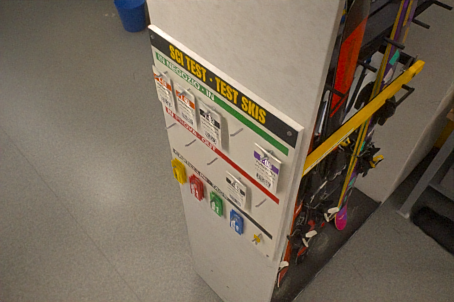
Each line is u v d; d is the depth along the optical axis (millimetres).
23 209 2487
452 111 1771
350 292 2154
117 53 3476
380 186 2378
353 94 1976
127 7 3692
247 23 704
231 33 755
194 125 1033
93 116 2995
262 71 749
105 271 2232
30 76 3286
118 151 2780
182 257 2284
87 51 3495
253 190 1033
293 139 770
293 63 673
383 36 1335
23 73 3310
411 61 1509
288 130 765
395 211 2471
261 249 1229
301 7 592
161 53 985
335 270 2232
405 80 1434
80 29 3705
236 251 1479
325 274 2218
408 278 2202
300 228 1642
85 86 3207
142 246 2327
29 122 2957
